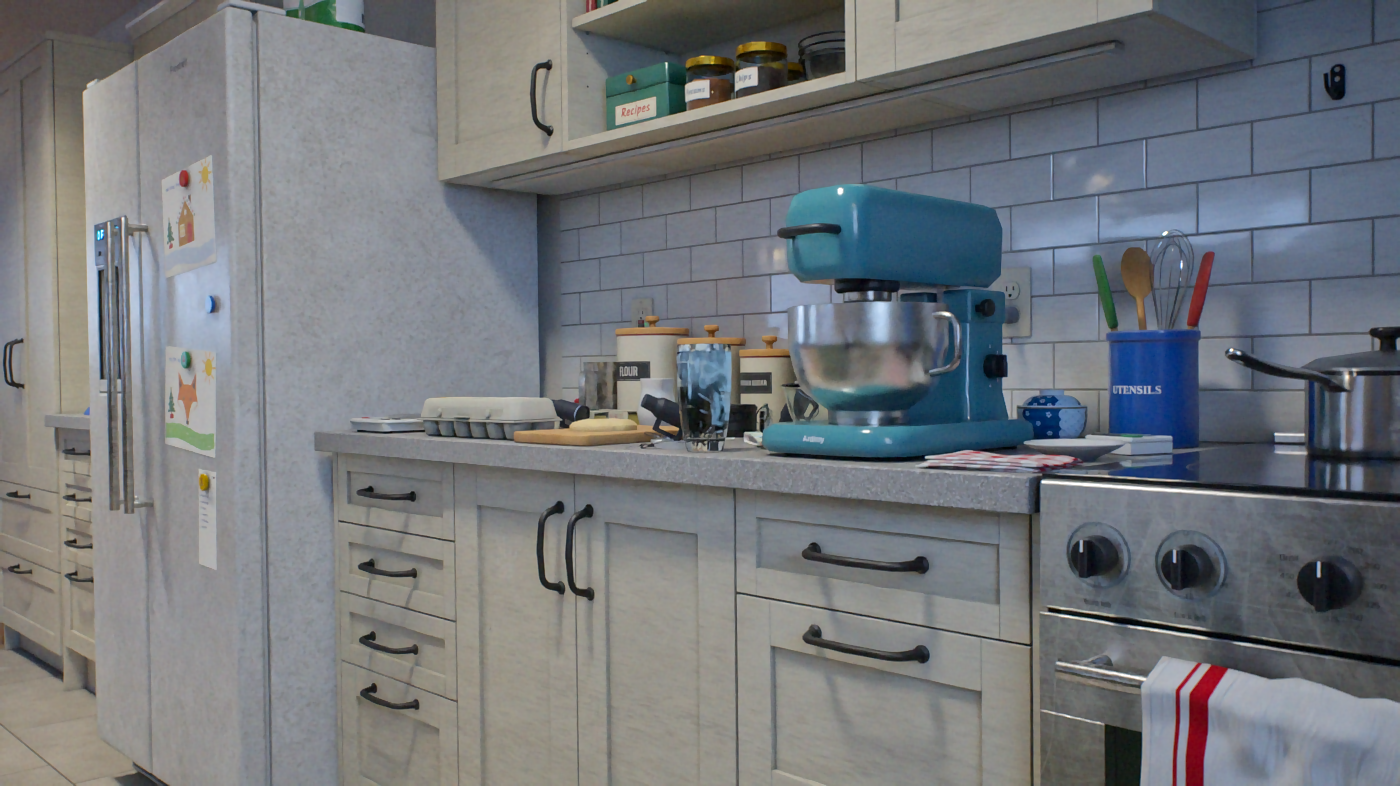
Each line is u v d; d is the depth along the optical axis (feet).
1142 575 3.594
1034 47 5.028
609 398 8.016
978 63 5.280
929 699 4.363
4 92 13.544
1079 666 3.530
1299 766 3.034
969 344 5.187
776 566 4.913
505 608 6.382
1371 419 4.222
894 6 5.408
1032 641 4.036
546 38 7.355
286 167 7.640
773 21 7.143
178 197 8.012
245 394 7.458
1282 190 5.222
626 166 7.806
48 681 12.741
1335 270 5.071
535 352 9.061
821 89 5.737
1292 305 5.202
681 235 8.087
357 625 7.626
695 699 5.294
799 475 4.601
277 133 7.596
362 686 7.542
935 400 5.281
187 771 8.133
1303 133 5.153
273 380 7.587
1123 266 5.548
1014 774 4.079
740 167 7.660
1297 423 5.198
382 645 7.077
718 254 7.827
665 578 5.424
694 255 7.996
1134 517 3.609
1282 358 5.238
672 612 5.394
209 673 7.802
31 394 13.024
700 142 6.781
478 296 8.690
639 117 7.046
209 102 7.587
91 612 11.707
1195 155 5.499
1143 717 3.352
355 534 7.565
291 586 7.681
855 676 4.618
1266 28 5.256
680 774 5.378
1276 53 5.227
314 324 7.783
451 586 6.731
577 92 7.267
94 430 9.465
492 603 6.474
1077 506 3.747
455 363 8.554
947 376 5.244
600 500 5.719
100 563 9.428
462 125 8.124
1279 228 5.236
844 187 4.645
